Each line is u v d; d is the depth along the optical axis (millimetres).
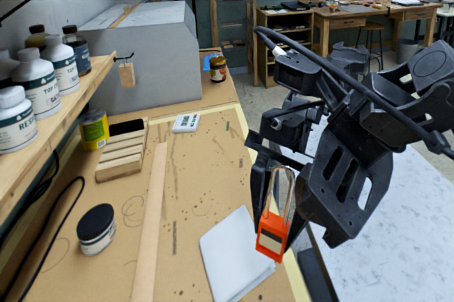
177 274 460
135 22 928
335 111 215
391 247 569
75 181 655
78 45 652
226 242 497
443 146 152
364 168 203
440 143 153
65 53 532
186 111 950
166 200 601
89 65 639
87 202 598
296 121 288
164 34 923
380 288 499
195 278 454
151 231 530
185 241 514
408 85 209
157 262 479
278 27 2791
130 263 478
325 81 230
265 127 283
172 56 951
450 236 590
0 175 342
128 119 905
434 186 718
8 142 377
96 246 489
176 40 943
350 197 176
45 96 459
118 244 509
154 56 929
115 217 563
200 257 486
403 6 2967
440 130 159
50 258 487
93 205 591
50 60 514
